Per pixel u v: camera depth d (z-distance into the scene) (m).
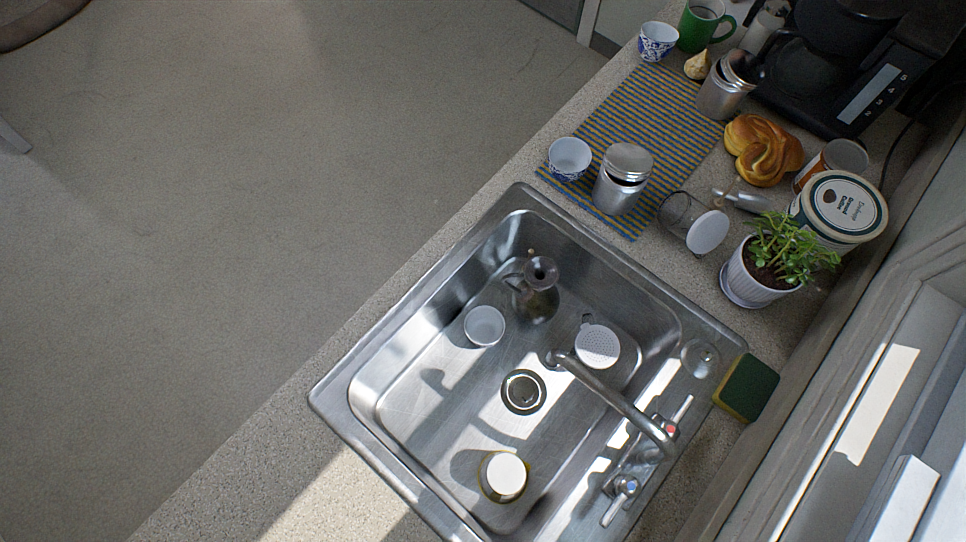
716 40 1.186
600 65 2.385
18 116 2.262
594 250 0.999
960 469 0.544
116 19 2.495
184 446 1.720
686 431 0.865
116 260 1.988
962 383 0.624
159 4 2.535
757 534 0.611
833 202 0.876
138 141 2.210
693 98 1.146
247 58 2.397
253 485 0.834
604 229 1.020
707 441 0.862
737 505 0.741
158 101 2.296
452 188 2.120
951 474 0.542
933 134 1.092
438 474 0.999
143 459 1.703
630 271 0.982
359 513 0.818
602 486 0.818
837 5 0.907
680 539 0.782
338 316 1.901
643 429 0.698
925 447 0.607
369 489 0.832
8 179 2.133
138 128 2.237
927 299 0.695
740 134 1.058
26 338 1.865
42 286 1.945
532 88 2.330
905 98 1.693
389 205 2.087
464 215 1.032
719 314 0.951
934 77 1.591
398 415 1.043
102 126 2.241
